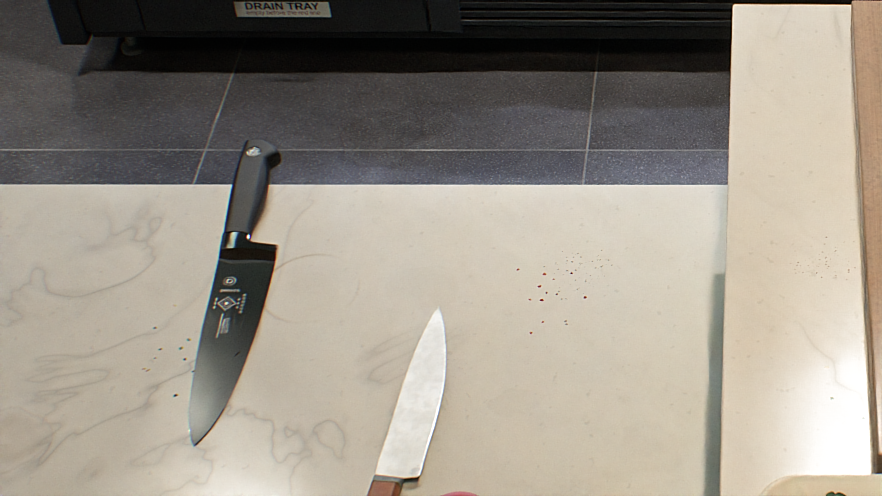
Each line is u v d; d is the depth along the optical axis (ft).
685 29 9.761
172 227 5.092
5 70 9.834
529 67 9.954
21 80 9.773
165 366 4.701
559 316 4.866
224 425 4.556
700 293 4.942
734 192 4.285
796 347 3.915
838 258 4.125
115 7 9.503
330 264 4.995
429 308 4.878
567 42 10.130
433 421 4.548
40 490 4.391
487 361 4.738
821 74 4.630
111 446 4.498
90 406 4.594
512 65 9.964
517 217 5.154
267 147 5.251
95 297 4.881
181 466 4.456
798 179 4.325
